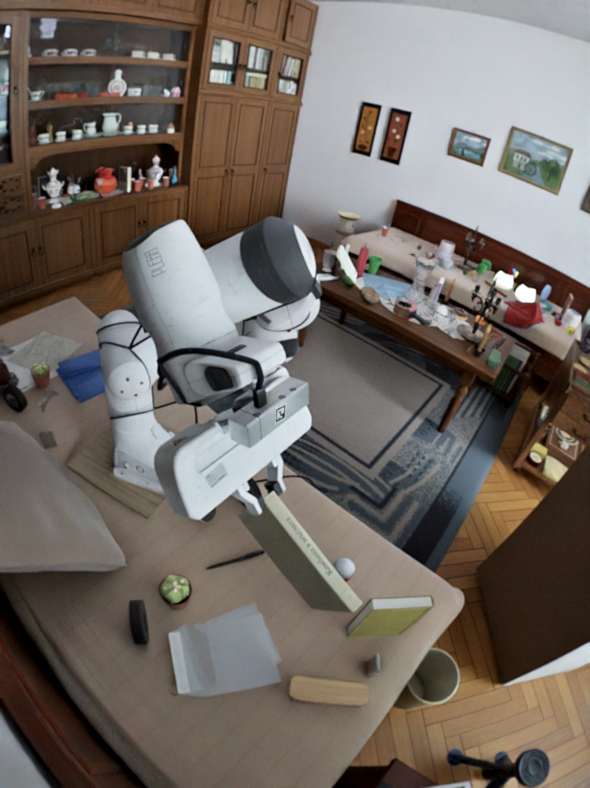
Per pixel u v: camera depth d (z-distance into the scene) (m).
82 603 0.715
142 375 0.745
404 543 1.546
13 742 0.319
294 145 3.728
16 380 1.131
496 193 2.762
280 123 3.372
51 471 0.755
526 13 1.696
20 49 1.483
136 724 0.556
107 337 0.782
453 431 2.138
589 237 2.421
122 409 0.862
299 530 0.441
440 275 2.622
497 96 2.352
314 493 1.060
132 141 2.536
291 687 0.635
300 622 0.780
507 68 2.179
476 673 1.140
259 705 0.631
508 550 1.280
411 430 2.088
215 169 3.154
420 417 2.184
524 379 2.332
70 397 1.170
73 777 0.311
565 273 2.675
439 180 3.019
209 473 0.383
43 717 0.366
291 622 0.777
